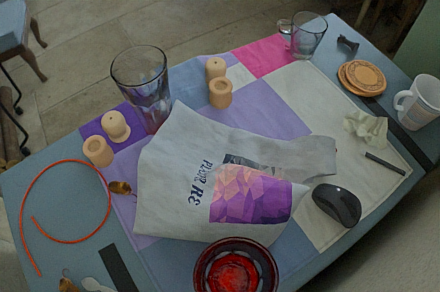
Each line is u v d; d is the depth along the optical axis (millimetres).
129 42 1418
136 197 480
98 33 1469
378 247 497
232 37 1421
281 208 391
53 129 1163
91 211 467
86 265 421
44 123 1180
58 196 479
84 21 1536
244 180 416
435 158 508
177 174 422
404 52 674
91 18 1546
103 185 490
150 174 435
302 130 542
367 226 448
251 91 588
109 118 493
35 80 1313
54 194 481
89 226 454
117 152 522
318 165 455
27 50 1115
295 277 413
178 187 415
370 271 396
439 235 299
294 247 436
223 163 504
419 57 637
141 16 1528
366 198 472
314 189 471
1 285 495
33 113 1201
